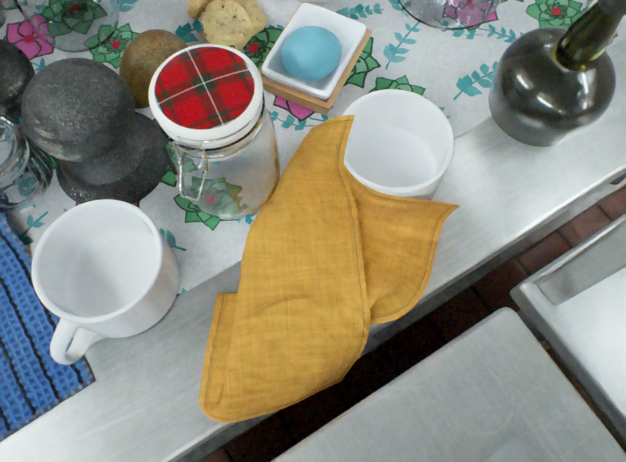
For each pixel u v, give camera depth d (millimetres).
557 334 555
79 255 571
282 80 612
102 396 530
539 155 631
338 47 607
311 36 583
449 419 520
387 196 534
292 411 1375
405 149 622
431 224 586
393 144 624
